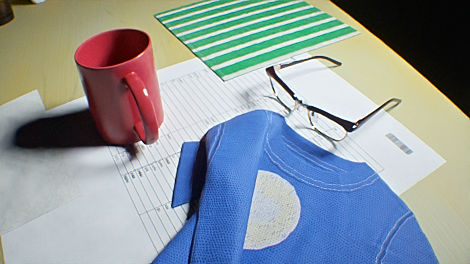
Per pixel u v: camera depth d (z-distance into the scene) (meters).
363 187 0.351
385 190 0.347
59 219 0.332
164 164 0.383
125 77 0.351
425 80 0.486
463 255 0.290
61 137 0.417
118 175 0.373
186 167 0.376
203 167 0.376
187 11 0.650
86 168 0.380
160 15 0.643
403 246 0.301
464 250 0.293
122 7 0.685
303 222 0.325
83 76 0.355
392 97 0.458
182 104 0.455
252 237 0.315
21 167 0.380
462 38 2.134
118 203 0.346
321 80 0.485
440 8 2.499
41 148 0.402
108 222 0.330
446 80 1.803
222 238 0.299
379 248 0.301
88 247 0.310
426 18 1.813
